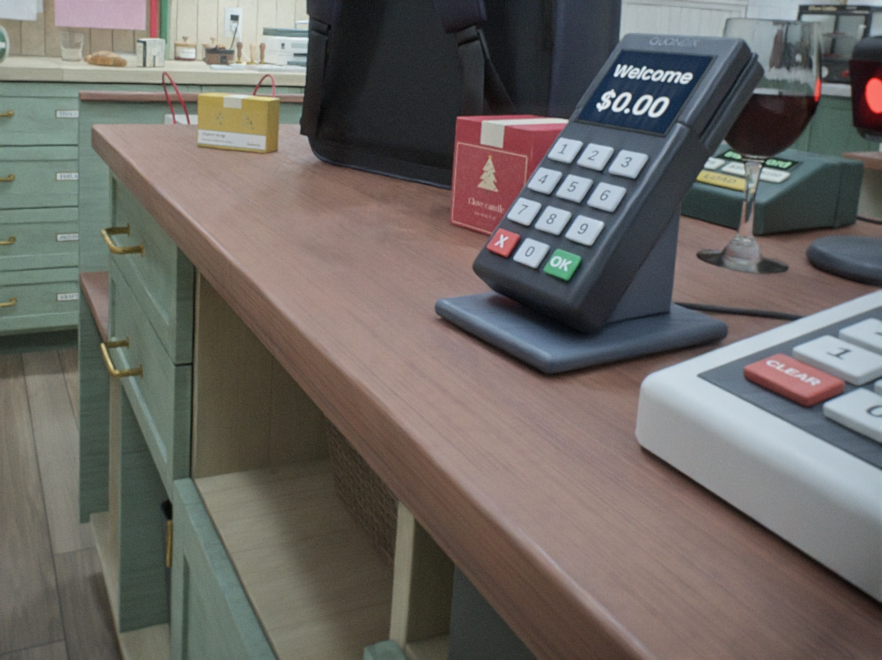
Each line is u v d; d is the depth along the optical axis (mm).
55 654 1477
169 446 894
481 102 787
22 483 2001
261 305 526
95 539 1638
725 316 519
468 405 378
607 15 839
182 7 3288
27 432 2241
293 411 914
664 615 247
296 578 733
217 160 985
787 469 282
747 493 296
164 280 930
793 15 4568
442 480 326
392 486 366
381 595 717
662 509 302
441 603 458
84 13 2974
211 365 867
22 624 1545
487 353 440
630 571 266
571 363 413
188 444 885
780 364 326
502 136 670
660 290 471
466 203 707
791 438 291
